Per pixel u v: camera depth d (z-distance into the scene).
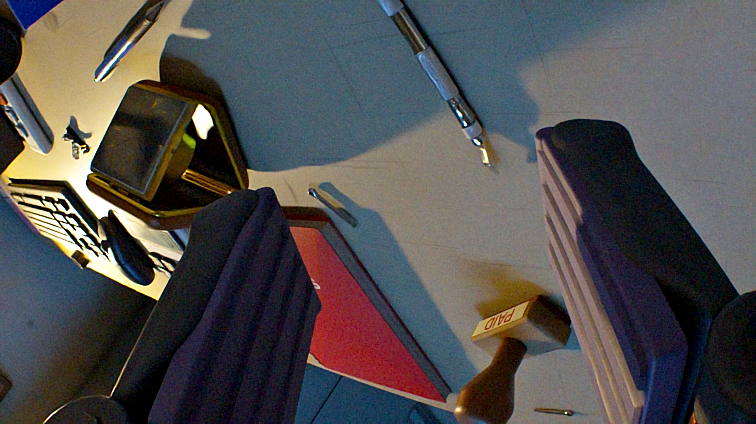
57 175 0.632
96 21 0.301
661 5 0.134
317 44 0.224
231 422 0.054
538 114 0.192
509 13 0.167
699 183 0.172
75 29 0.323
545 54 0.172
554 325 0.268
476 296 0.308
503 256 0.267
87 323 1.406
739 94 0.138
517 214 0.239
